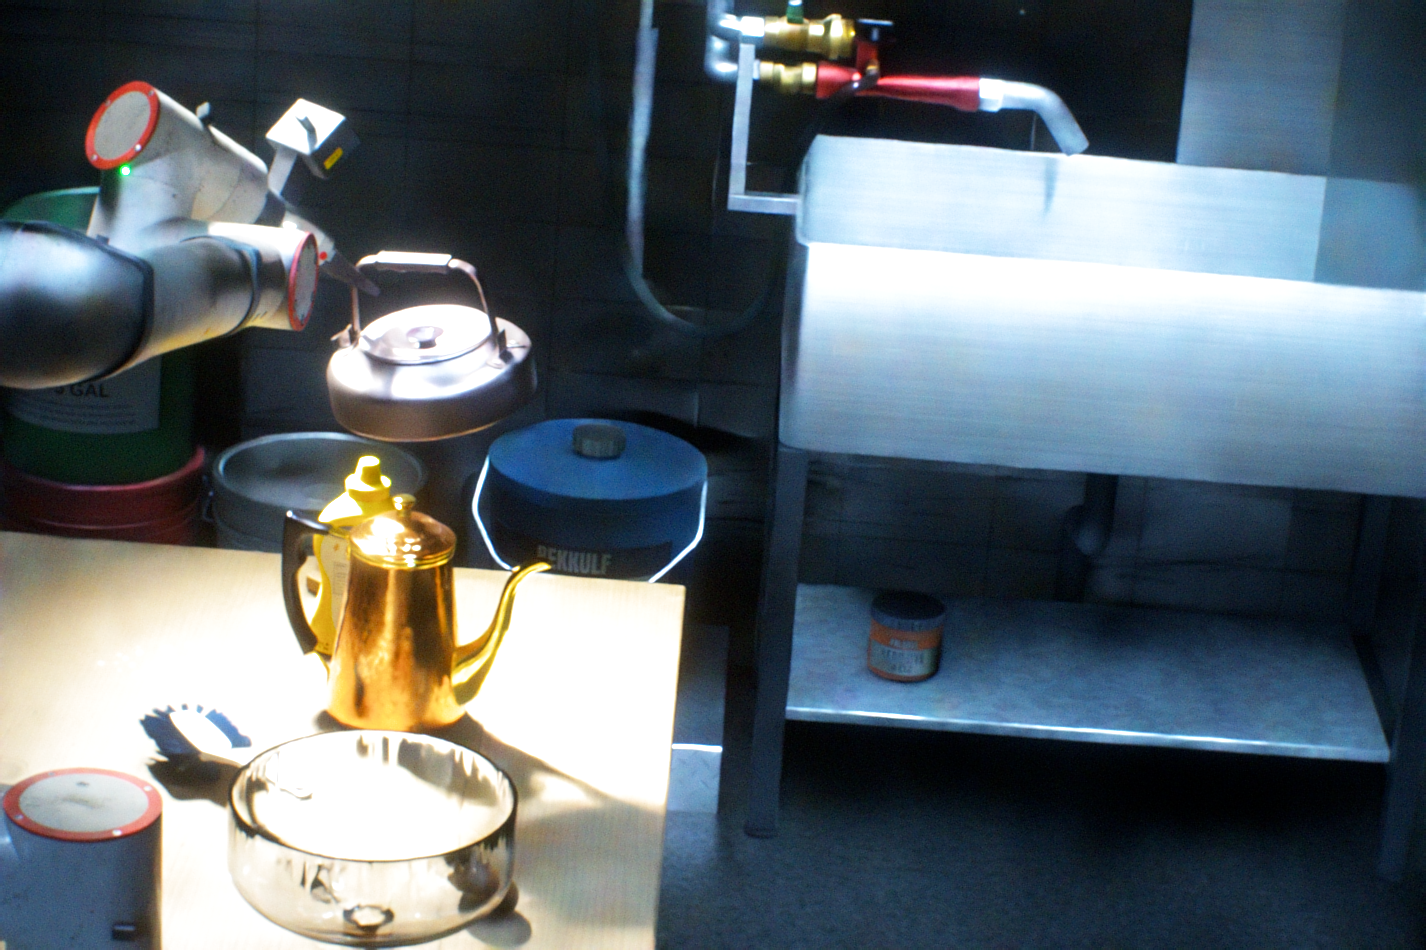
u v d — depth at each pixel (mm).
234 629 3435
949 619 5169
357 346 3144
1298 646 5167
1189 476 4674
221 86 5101
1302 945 4690
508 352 3116
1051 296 4592
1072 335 4610
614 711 3328
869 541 5322
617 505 4844
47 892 2573
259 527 4968
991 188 5071
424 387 3070
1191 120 5027
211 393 5267
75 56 5091
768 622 4763
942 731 5236
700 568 5345
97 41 5083
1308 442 4653
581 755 3236
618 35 5060
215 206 2960
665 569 4896
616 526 4860
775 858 4823
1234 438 4654
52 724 3211
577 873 3023
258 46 5079
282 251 2860
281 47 5078
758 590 5355
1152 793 5090
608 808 3141
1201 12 4971
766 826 4870
